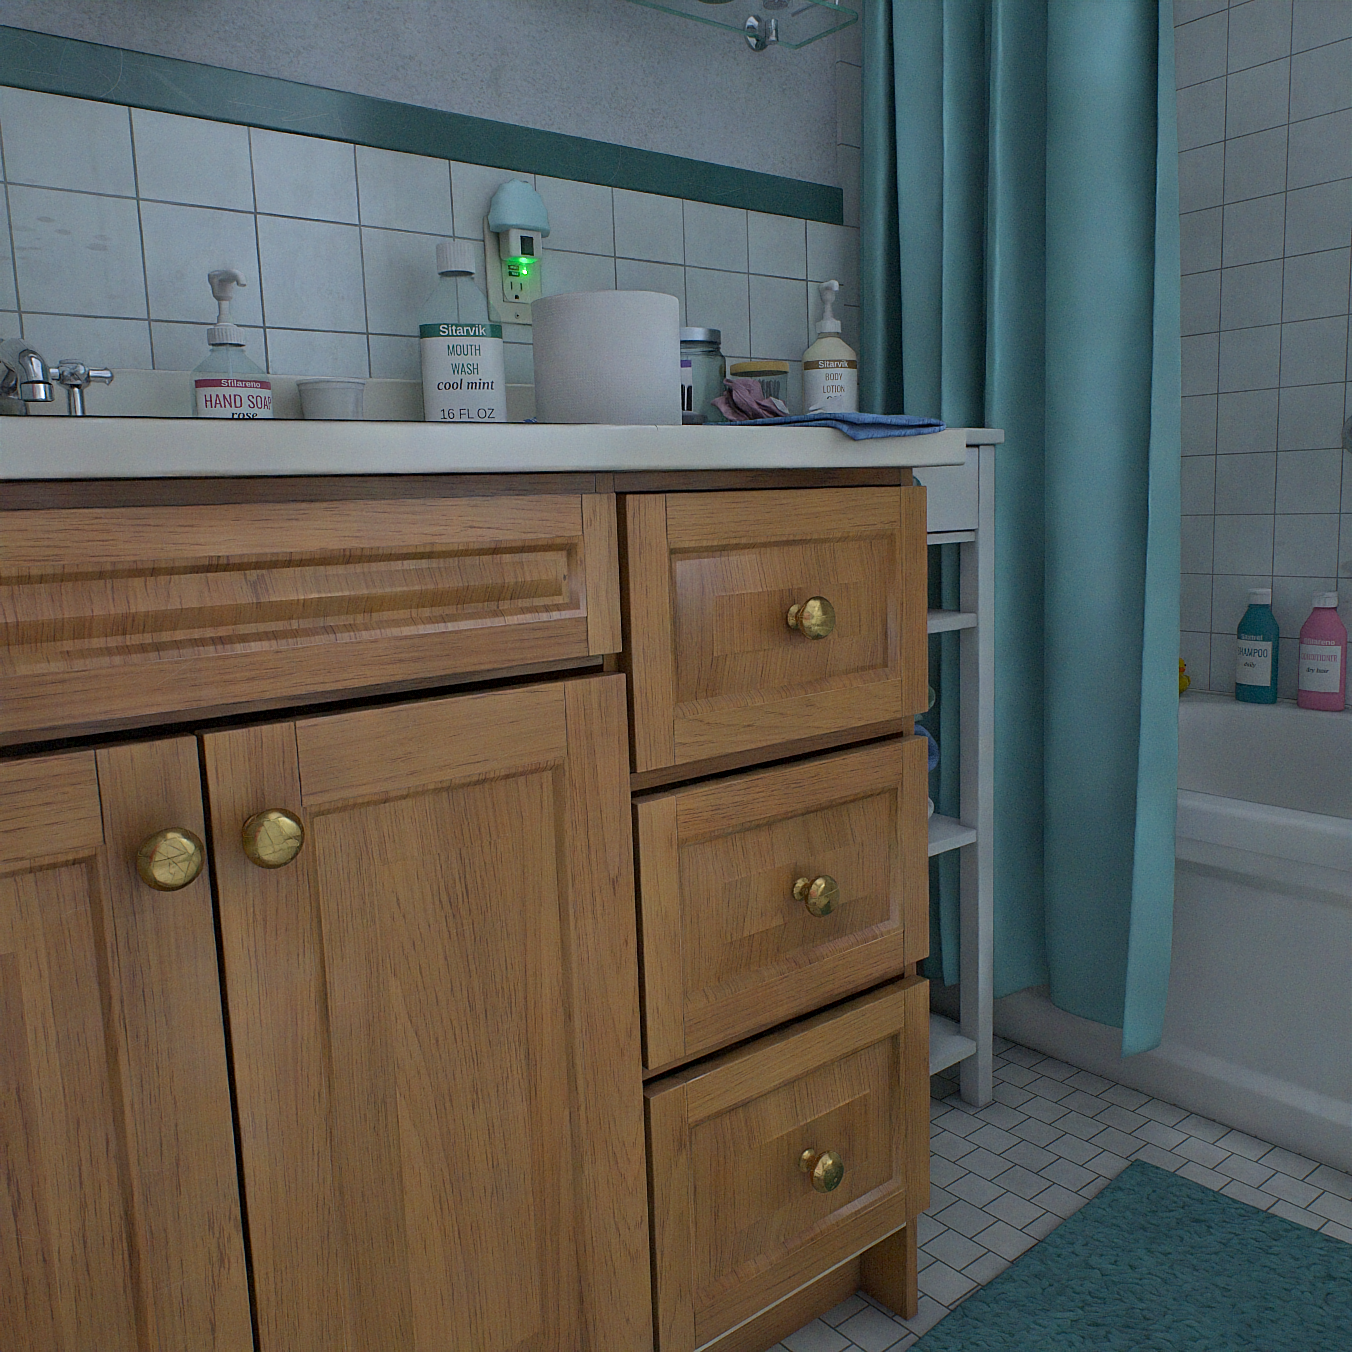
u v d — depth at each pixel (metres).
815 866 0.975
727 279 1.532
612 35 1.400
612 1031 0.855
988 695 1.461
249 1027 0.686
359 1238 0.751
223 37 1.128
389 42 1.231
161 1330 0.669
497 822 0.783
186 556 0.641
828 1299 1.154
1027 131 1.432
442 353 1.196
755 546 0.908
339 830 0.717
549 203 1.357
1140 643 1.398
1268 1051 1.429
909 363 1.533
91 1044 0.640
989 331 1.426
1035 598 1.523
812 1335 1.123
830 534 0.952
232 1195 0.688
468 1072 0.783
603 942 0.843
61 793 0.613
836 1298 1.162
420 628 0.733
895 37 1.497
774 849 0.948
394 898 0.738
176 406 1.105
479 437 0.714
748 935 0.934
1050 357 1.402
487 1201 0.802
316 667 0.692
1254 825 1.394
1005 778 1.522
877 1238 1.068
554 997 0.829
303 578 0.690
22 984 0.610
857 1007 1.027
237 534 0.657
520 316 1.341
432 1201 0.775
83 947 0.633
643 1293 0.896
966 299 1.482
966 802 1.484
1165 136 1.302
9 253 1.027
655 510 0.838
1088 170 1.335
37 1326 0.629
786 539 0.922
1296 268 1.996
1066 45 1.332
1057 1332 1.105
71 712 0.612
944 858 1.568
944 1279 1.197
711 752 0.891
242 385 1.053
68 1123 0.633
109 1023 0.642
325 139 1.190
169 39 1.099
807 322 1.627
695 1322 0.934
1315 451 2.006
